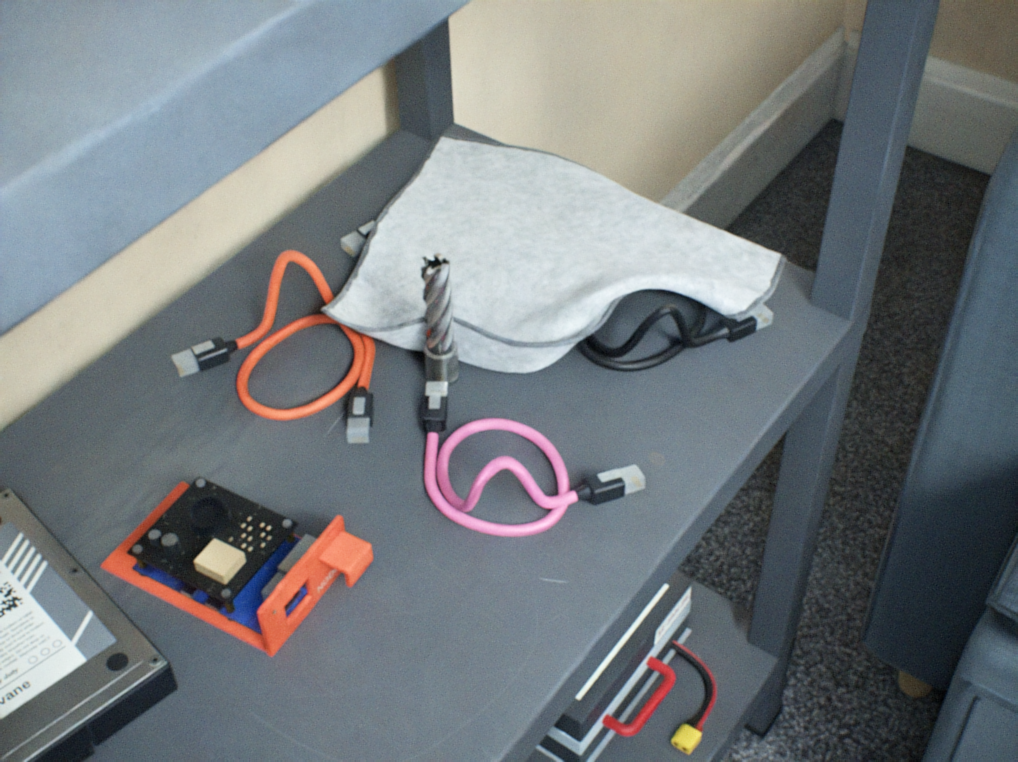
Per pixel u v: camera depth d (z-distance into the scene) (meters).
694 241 0.879
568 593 0.697
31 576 0.677
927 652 1.077
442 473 0.746
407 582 0.703
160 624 0.688
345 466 0.758
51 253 0.277
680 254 0.872
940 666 1.078
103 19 0.303
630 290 0.796
